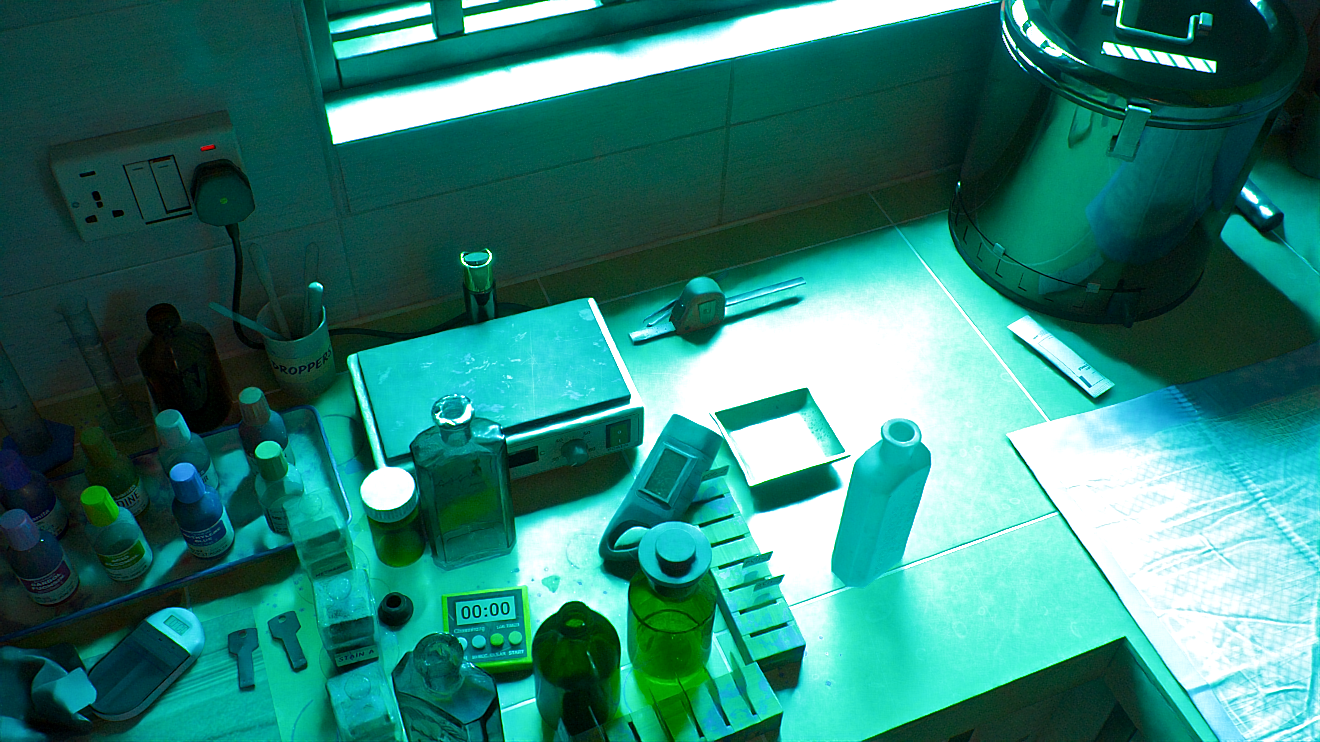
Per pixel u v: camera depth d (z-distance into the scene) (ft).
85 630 3.383
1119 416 3.992
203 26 3.243
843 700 3.312
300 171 3.681
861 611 3.494
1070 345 4.205
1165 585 3.568
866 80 4.322
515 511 3.686
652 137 4.125
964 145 4.774
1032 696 3.527
